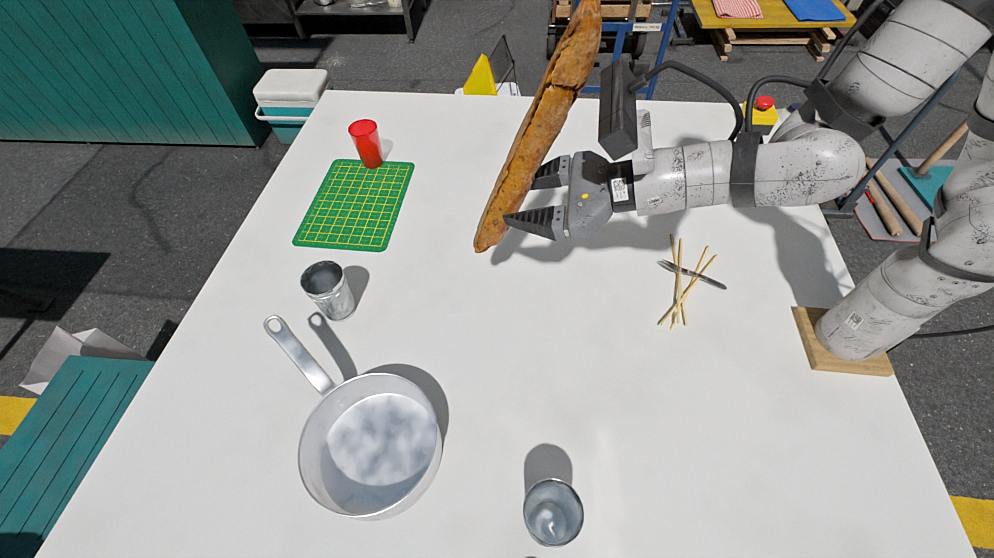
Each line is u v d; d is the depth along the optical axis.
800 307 0.795
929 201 2.101
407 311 0.847
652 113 1.194
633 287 0.857
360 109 1.265
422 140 1.166
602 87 0.447
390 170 1.095
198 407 0.749
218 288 0.899
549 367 0.765
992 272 0.522
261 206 1.040
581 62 0.413
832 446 0.668
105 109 2.455
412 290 0.876
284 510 0.648
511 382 0.751
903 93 0.369
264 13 3.235
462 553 0.606
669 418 0.704
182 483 0.676
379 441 0.697
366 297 0.870
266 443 0.707
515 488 0.652
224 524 0.640
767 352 0.764
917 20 0.351
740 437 0.682
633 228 0.949
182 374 0.787
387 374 0.687
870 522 0.607
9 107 2.507
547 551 0.603
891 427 0.681
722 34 2.997
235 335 0.831
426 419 0.713
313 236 0.972
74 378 1.095
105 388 1.075
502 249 0.929
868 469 0.647
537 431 0.700
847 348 0.711
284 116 2.463
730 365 0.753
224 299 0.882
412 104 1.269
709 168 0.449
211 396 0.760
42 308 1.961
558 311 0.832
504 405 0.728
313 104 2.380
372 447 0.692
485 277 0.887
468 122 1.205
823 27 2.871
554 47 2.956
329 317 0.822
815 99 0.424
